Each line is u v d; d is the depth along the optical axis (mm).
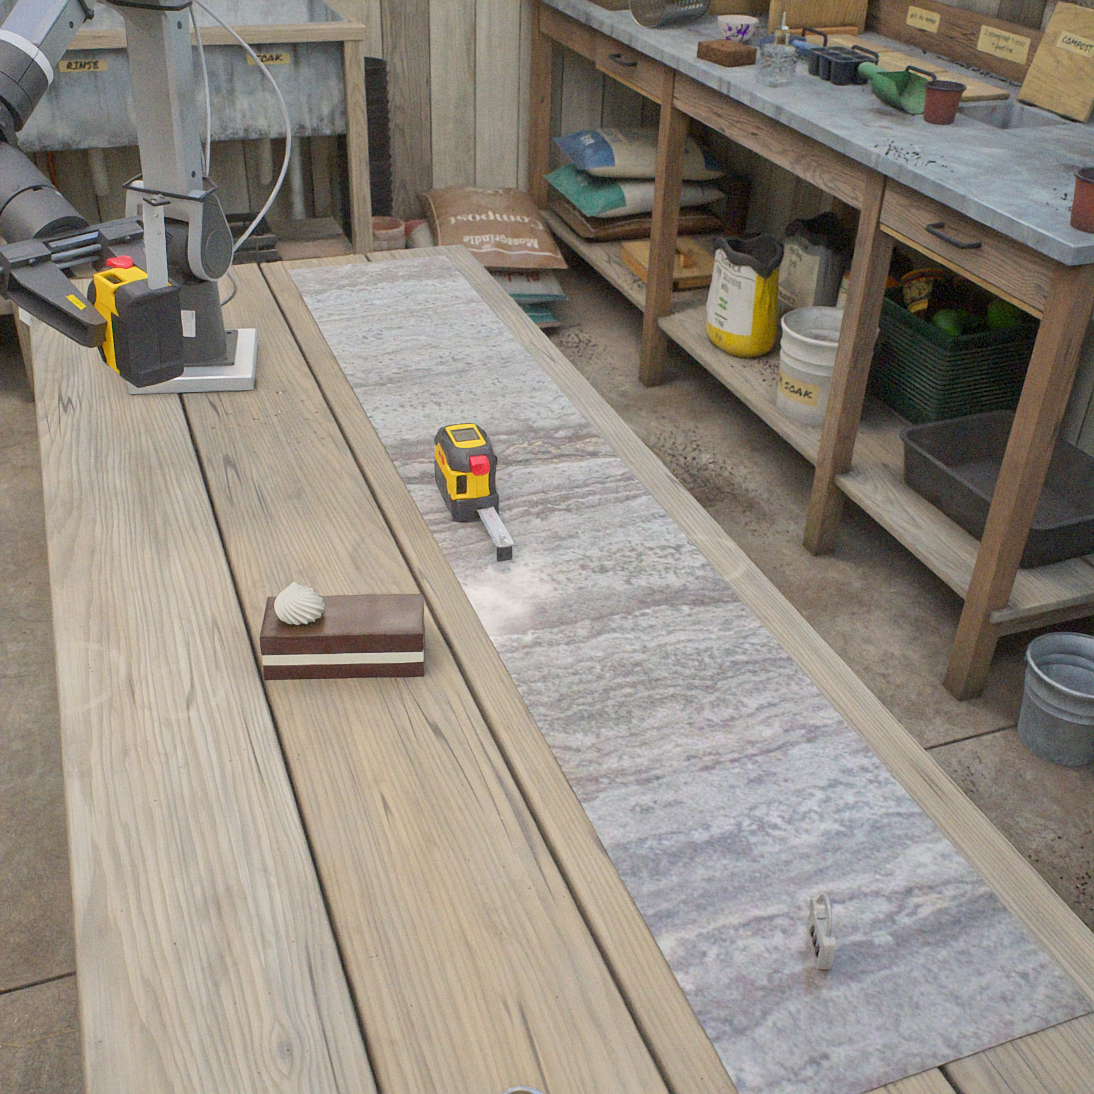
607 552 1082
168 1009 684
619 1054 669
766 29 3043
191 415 1276
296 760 852
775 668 953
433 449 1229
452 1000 694
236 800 818
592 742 875
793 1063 667
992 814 2004
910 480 2473
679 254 3463
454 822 808
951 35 2804
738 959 722
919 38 2907
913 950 732
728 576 1059
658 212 3052
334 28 2887
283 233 3491
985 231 1975
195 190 1253
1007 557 2075
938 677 2297
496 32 3640
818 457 2545
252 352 1368
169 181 1241
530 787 837
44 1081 1558
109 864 769
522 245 3403
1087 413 2658
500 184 3890
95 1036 668
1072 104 2359
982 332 2564
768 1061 667
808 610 2463
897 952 731
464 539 1092
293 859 777
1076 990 713
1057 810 2017
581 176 3691
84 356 1386
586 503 1151
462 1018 684
